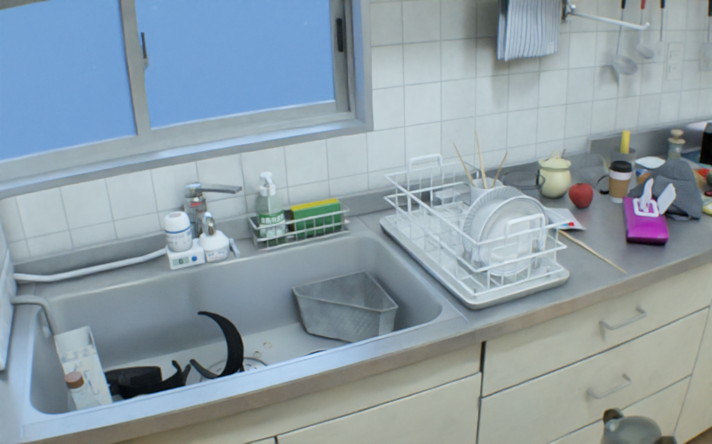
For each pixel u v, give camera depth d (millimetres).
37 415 949
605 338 1380
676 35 1899
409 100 1604
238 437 1068
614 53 1818
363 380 1130
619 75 1858
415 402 1205
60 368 1313
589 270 1343
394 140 1630
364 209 1656
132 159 1408
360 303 1592
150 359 1429
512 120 1756
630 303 1371
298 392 1055
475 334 1171
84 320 1343
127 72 1377
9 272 1268
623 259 1380
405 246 1438
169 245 1187
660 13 1837
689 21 1903
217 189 1351
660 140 2015
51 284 1360
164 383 1220
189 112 1506
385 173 1656
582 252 1421
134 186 1403
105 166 1373
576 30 1730
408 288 1389
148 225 1451
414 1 1507
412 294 1374
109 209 1398
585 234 1505
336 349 1123
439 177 1723
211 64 1484
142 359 1424
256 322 1520
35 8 1234
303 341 1498
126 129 1425
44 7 1242
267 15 1492
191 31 1434
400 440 1231
